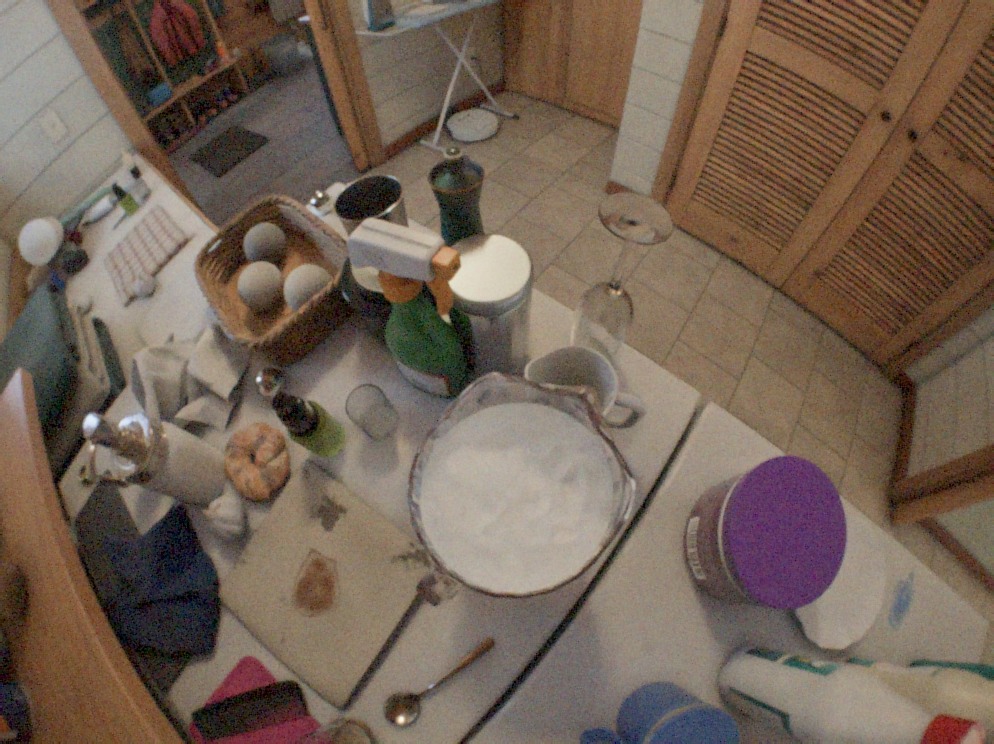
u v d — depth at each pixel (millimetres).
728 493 311
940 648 262
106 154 891
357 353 473
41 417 351
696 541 336
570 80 2230
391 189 462
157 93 2181
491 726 295
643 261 1803
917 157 818
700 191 1659
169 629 296
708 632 327
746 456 408
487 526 220
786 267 1608
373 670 318
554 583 203
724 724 209
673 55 1213
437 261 247
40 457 241
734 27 965
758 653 277
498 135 2291
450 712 301
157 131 2628
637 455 414
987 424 817
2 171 545
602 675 315
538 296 505
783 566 260
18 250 710
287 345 424
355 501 381
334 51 1479
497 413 254
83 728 126
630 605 346
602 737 273
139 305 638
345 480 405
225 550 365
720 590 304
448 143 2261
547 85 2376
